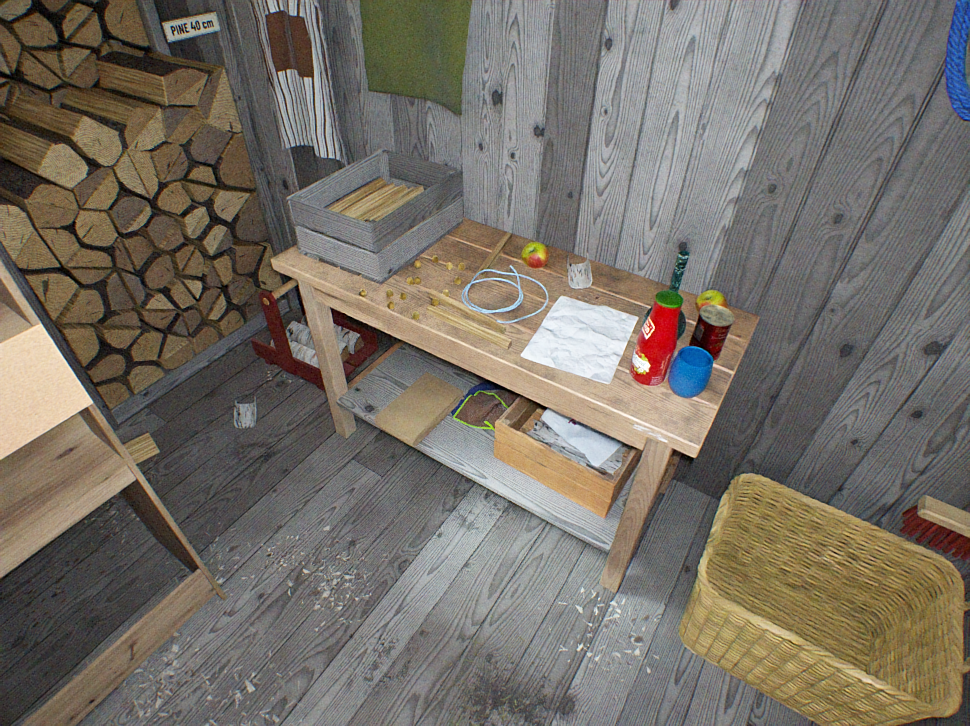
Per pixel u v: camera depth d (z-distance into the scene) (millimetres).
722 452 1722
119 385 1999
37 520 1017
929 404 1285
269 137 2053
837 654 1474
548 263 1546
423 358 2038
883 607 1464
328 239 1460
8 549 999
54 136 1646
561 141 1423
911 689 1227
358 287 1447
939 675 1163
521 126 1461
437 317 1353
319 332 1687
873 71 998
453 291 1440
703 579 1272
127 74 1803
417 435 1721
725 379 1211
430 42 1389
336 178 1569
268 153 2115
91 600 1564
